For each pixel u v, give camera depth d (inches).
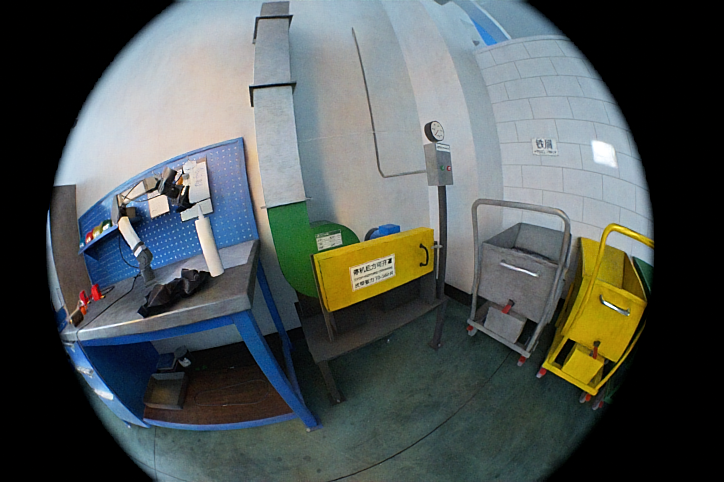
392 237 29.65
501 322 30.55
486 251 34.29
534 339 21.78
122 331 8.49
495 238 37.09
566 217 12.86
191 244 33.41
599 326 8.51
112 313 9.63
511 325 28.05
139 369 18.27
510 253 28.40
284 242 32.55
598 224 18.41
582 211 23.72
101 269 18.42
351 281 26.66
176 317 12.29
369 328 33.37
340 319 32.20
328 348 29.57
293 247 33.46
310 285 36.59
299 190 31.50
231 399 24.74
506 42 17.56
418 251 31.03
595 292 10.81
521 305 27.14
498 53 24.23
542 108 23.90
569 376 11.58
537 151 33.04
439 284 37.08
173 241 31.04
